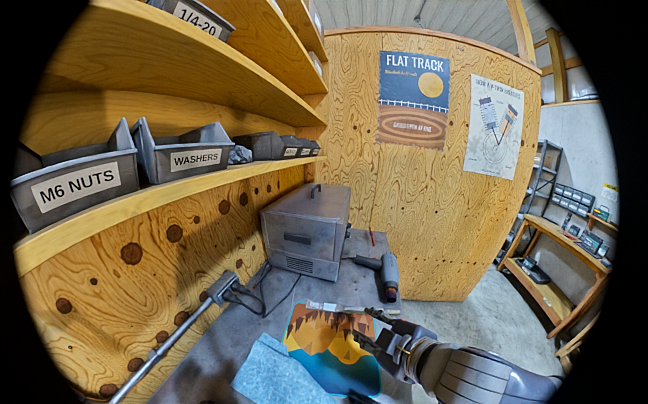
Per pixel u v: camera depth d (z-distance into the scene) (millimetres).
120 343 95
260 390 191
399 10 993
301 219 447
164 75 117
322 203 543
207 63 128
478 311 817
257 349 278
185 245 276
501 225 650
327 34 587
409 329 156
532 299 603
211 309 340
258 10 152
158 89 143
